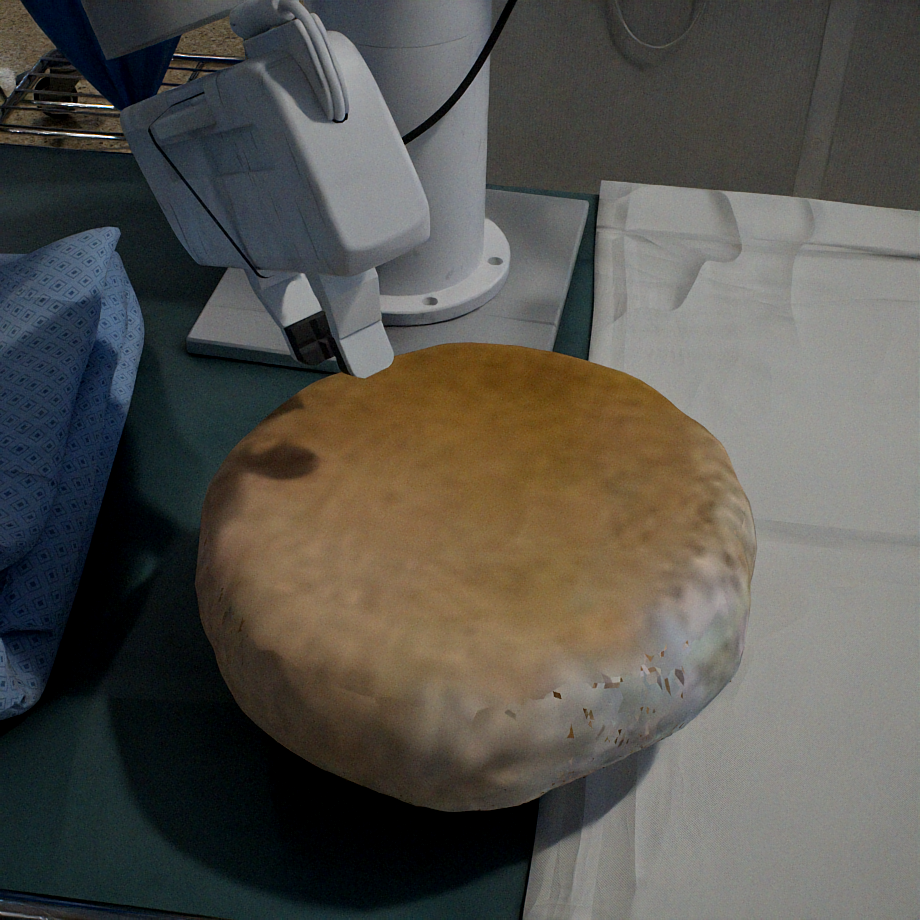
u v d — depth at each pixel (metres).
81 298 0.685
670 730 0.508
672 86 1.962
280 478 0.558
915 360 0.773
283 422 0.590
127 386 0.732
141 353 0.762
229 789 0.558
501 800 0.489
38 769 0.564
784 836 0.542
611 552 0.518
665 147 2.024
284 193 0.467
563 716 0.475
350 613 0.495
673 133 2.008
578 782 0.559
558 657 0.477
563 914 0.515
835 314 0.805
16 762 0.566
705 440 0.575
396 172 0.450
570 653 0.478
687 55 1.930
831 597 0.637
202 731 0.579
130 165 0.925
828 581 0.645
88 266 0.696
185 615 0.626
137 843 0.539
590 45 1.940
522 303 0.793
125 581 0.641
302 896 0.522
